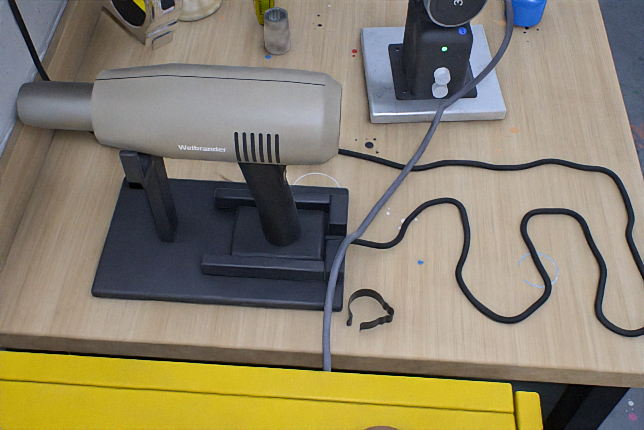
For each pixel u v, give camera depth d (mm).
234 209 734
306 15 934
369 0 953
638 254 712
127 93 553
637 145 2024
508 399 576
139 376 586
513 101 844
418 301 686
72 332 665
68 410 569
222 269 678
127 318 673
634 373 646
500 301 686
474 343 660
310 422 564
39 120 575
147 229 719
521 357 652
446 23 749
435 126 790
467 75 840
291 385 582
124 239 711
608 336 665
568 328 670
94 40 903
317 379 585
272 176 620
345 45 900
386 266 709
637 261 708
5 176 698
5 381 583
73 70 853
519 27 922
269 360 673
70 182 769
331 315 676
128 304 682
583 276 703
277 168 617
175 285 681
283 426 562
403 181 772
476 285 697
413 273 704
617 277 703
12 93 736
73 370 588
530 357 652
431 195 761
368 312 679
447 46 765
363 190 765
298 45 900
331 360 665
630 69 2207
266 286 681
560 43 904
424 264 710
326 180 772
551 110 836
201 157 573
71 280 697
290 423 563
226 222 724
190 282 683
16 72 742
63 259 712
